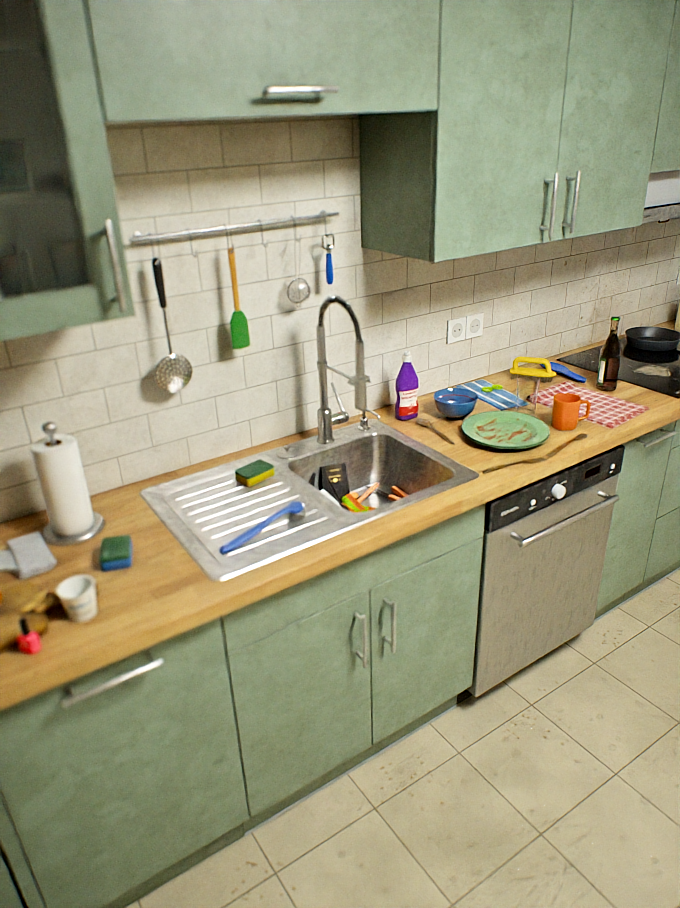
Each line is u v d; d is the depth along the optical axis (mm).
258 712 1636
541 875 1751
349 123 1847
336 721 1821
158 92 1246
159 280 1642
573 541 2157
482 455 1940
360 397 1812
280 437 2094
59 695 1304
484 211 1794
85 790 1423
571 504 2071
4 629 1307
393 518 1653
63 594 1354
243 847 1851
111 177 1253
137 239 1602
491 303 2404
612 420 2106
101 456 1788
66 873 1475
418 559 1771
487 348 2475
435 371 2368
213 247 1756
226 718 1582
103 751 1413
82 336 1650
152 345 1758
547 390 2326
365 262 2040
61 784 1382
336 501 1919
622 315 2873
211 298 1804
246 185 1747
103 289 1317
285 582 1478
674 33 1961
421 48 1517
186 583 1449
